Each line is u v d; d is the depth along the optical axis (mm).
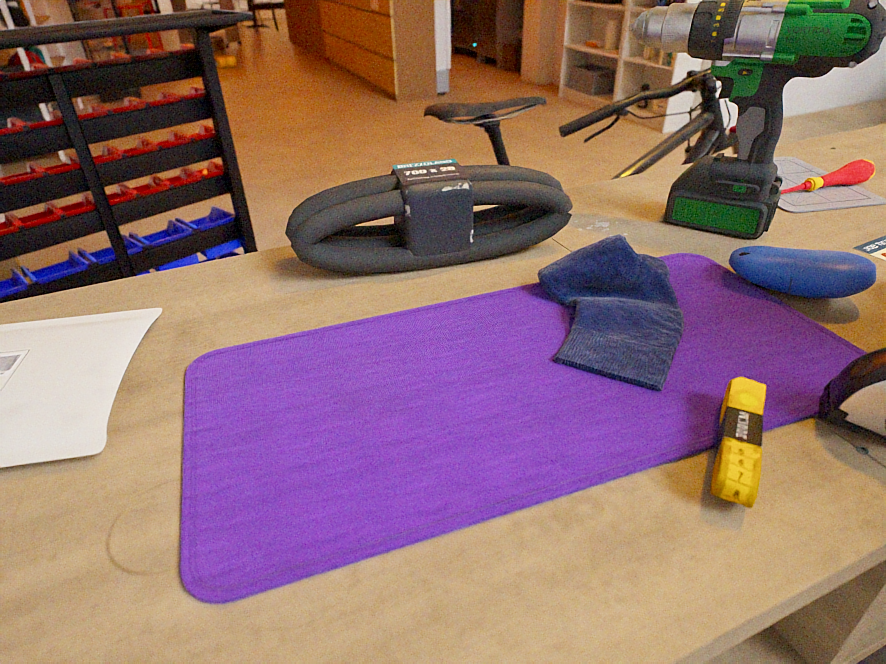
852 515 324
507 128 4636
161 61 1668
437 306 513
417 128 4712
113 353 450
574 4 5070
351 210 531
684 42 569
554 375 428
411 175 556
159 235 2090
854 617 387
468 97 5585
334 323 504
